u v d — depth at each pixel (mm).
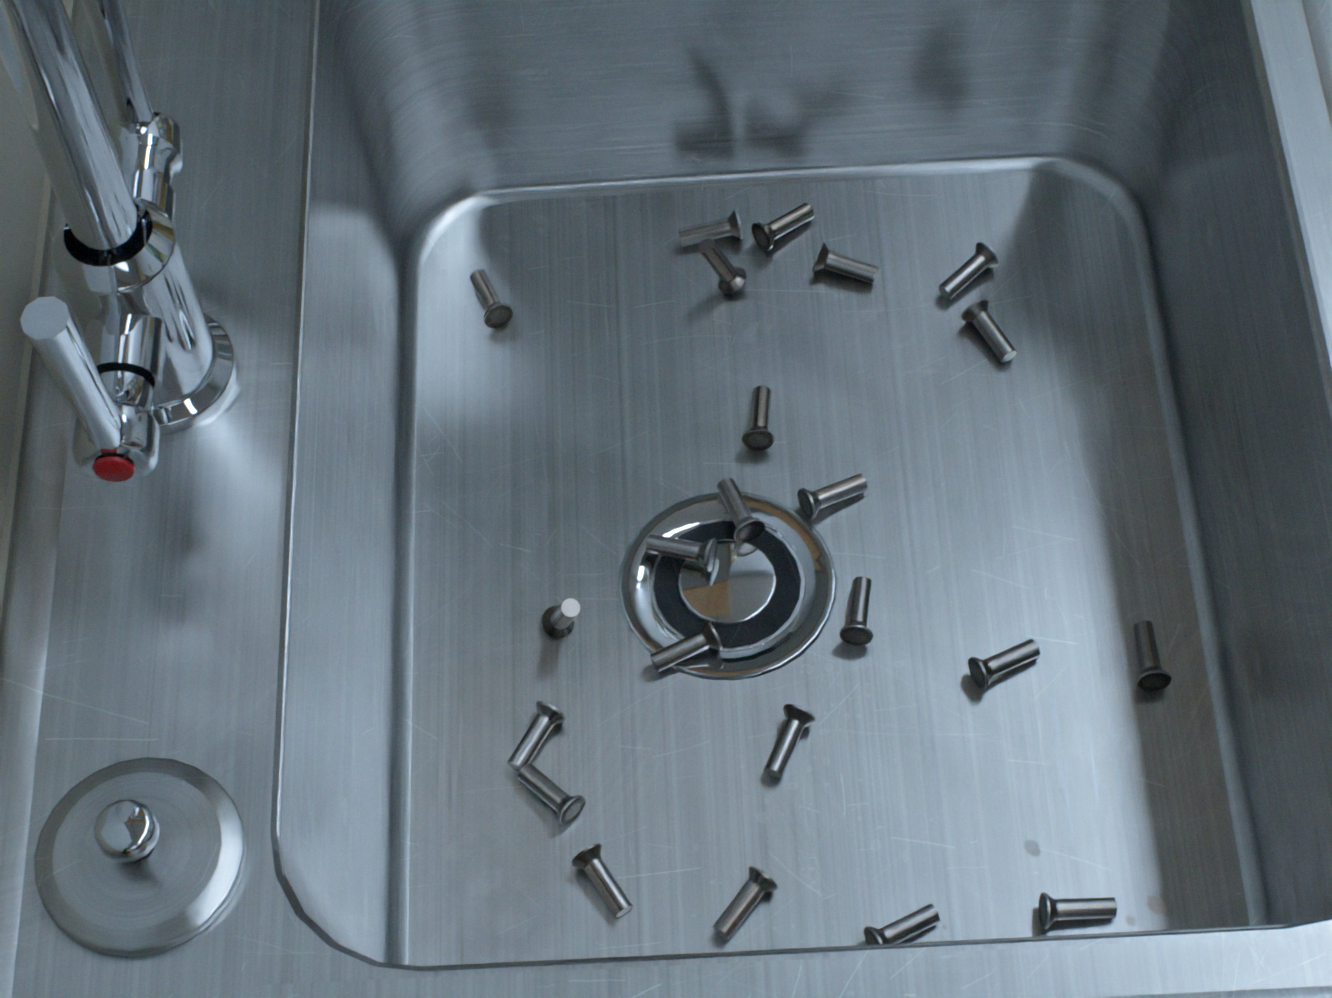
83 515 834
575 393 1057
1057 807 944
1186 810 940
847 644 986
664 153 1099
